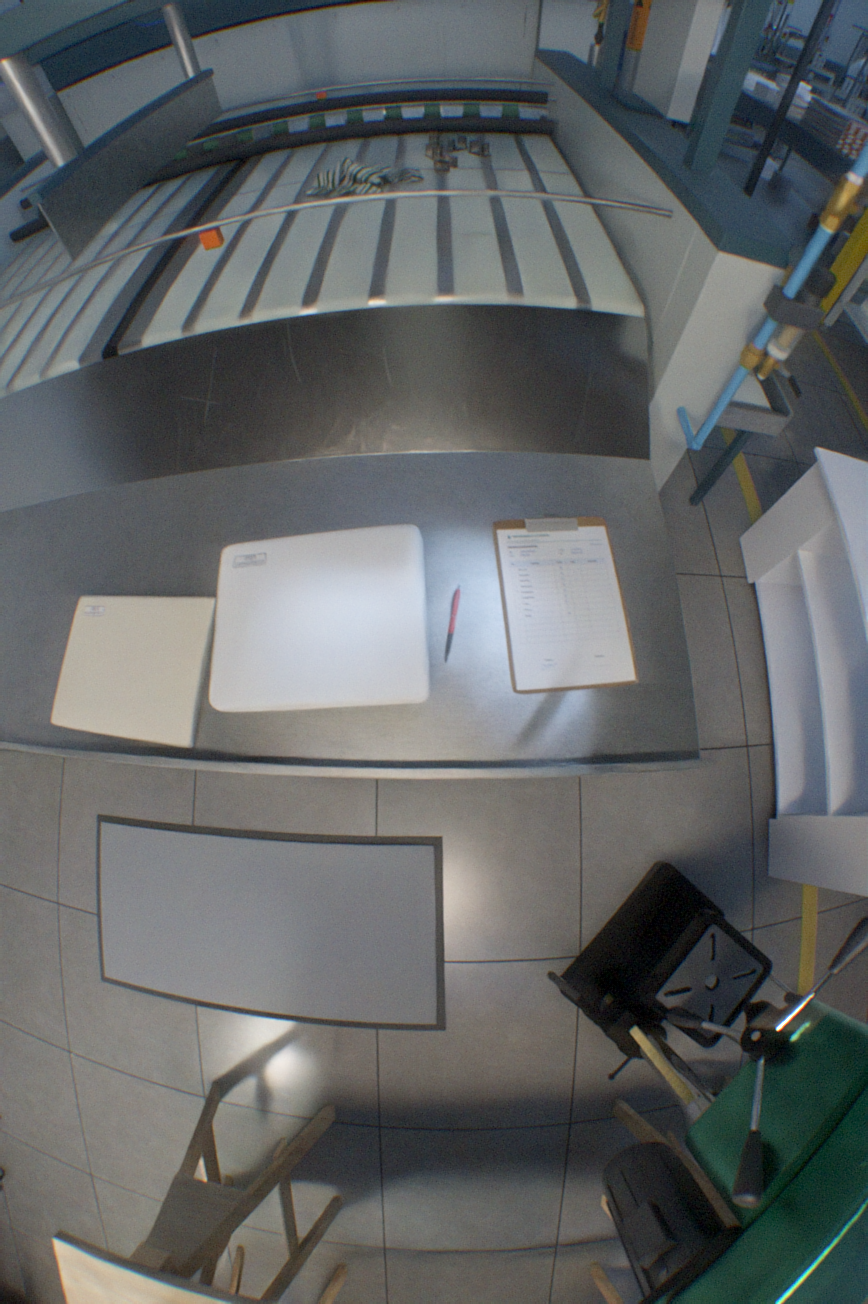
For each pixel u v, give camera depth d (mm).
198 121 830
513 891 1224
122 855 1263
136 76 1072
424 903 1216
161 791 1327
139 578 835
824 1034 404
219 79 1202
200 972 1163
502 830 1273
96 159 555
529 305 794
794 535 1168
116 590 831
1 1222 771
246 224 950
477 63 1244
